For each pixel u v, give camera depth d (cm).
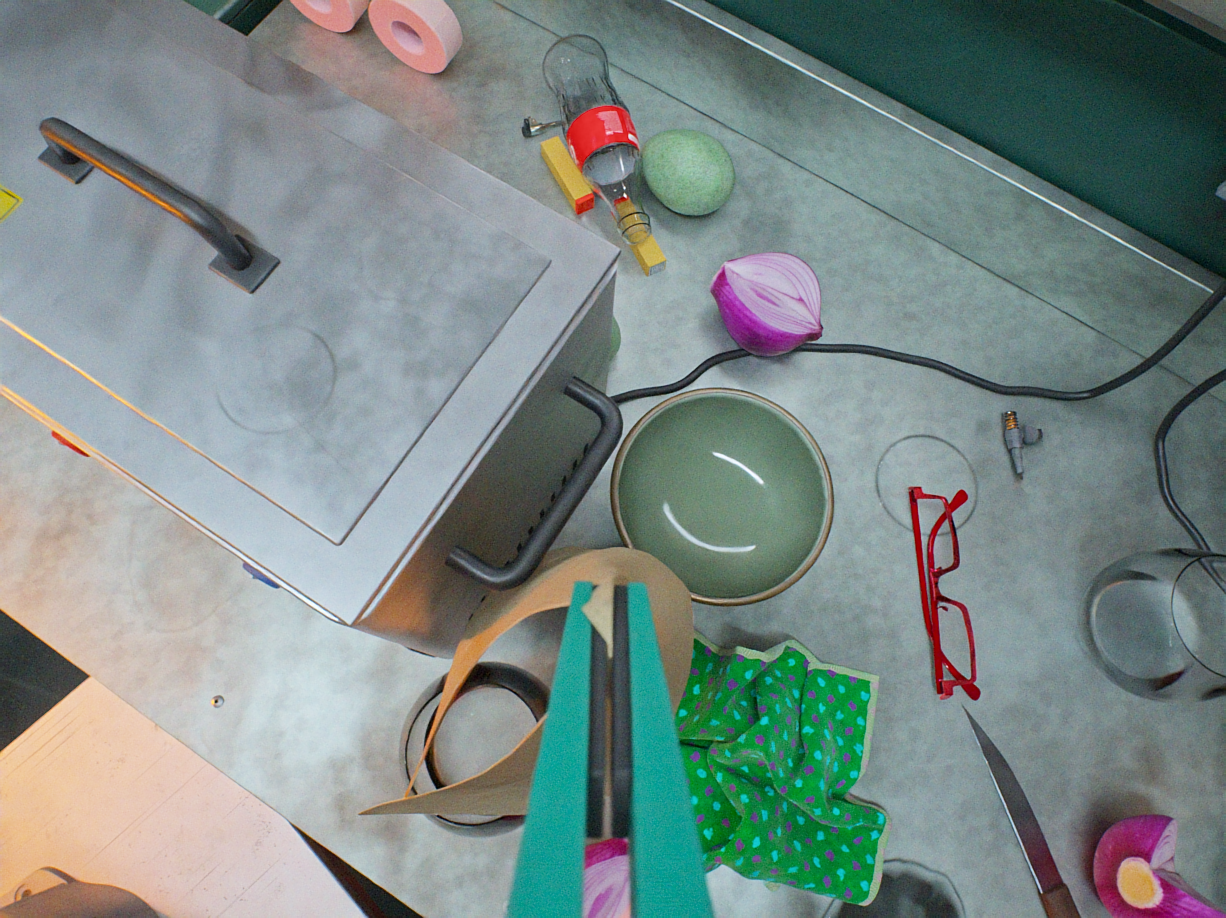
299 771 50.1
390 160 33.6
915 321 61.4
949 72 52.7
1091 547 56.8
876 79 56.4
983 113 53.9
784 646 50.9
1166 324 57.5
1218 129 45.9
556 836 7.9
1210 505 58.2
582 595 11.2
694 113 66.1
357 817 49.5
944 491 57.5
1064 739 52.8
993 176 55.3
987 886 50.0
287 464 29.3
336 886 63.9
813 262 62.5
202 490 29.1
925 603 54.8
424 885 48.6
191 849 64.1
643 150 60.8
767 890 49.4
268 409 29.9
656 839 7.9
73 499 54.4
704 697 50.6
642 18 61.0
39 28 34.6
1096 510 57.7
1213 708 53.9
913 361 60.0
